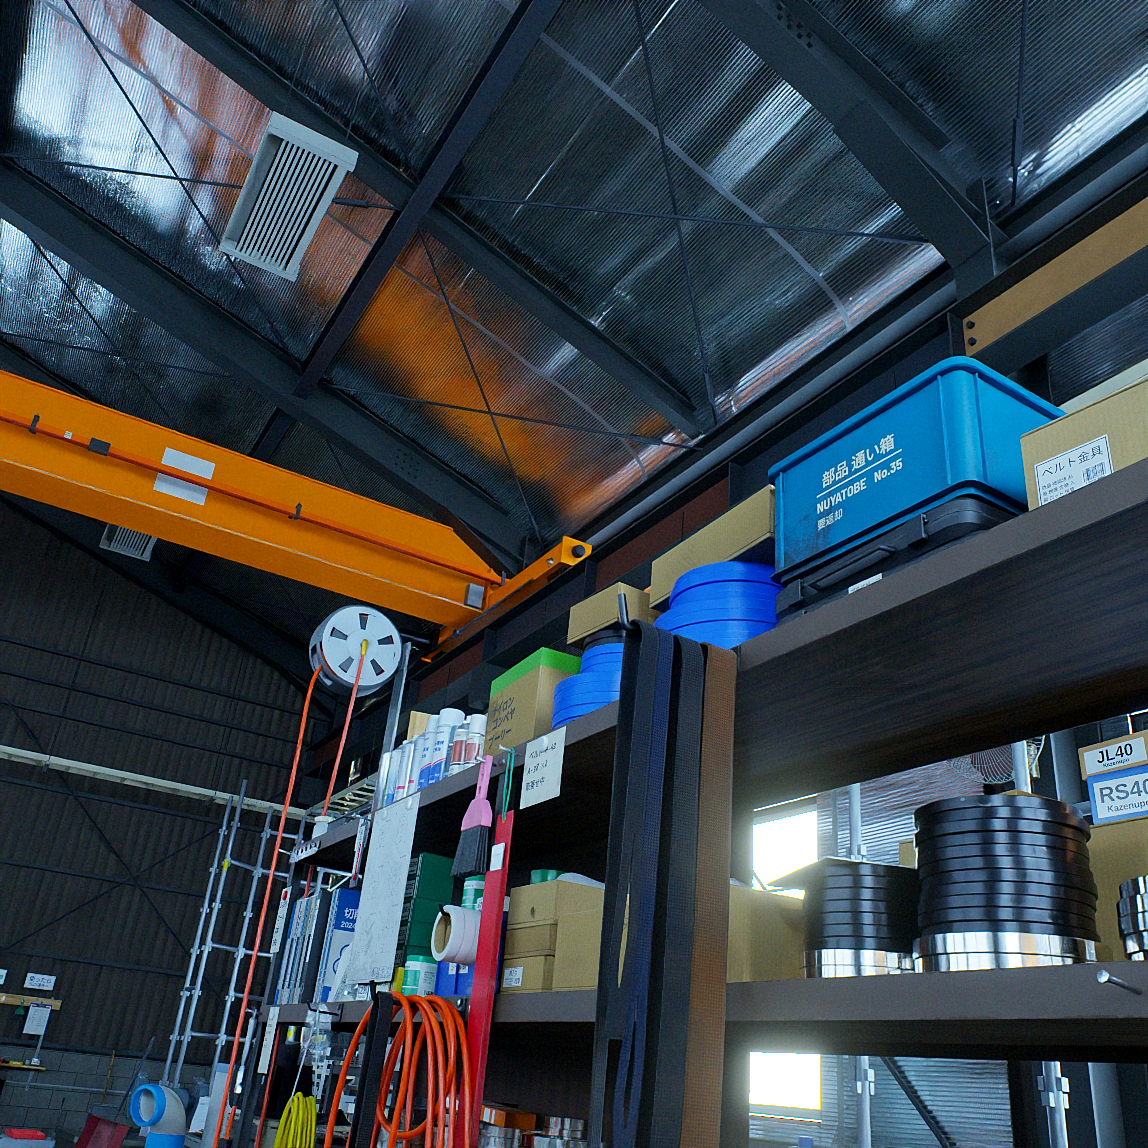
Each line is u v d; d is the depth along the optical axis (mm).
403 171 7732
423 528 10208
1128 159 5438
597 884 1977
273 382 9804
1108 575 1221
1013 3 5466
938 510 1375
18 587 13604
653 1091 1279
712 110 6520
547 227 7662
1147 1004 886
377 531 9932
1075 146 5727
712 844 1397
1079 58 5514
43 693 13318
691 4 6053
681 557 1986
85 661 13668
